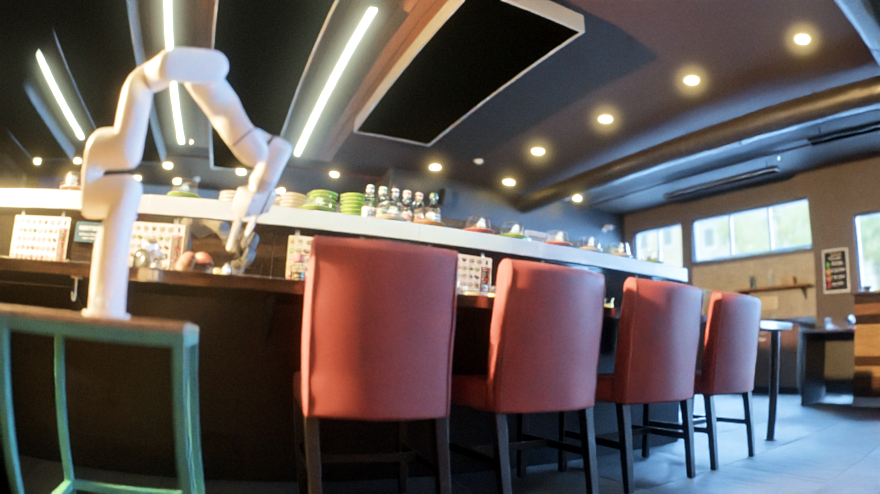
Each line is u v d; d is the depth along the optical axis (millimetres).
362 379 1281
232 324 1644
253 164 1069
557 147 6022
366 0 3009
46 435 1127
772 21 2911
